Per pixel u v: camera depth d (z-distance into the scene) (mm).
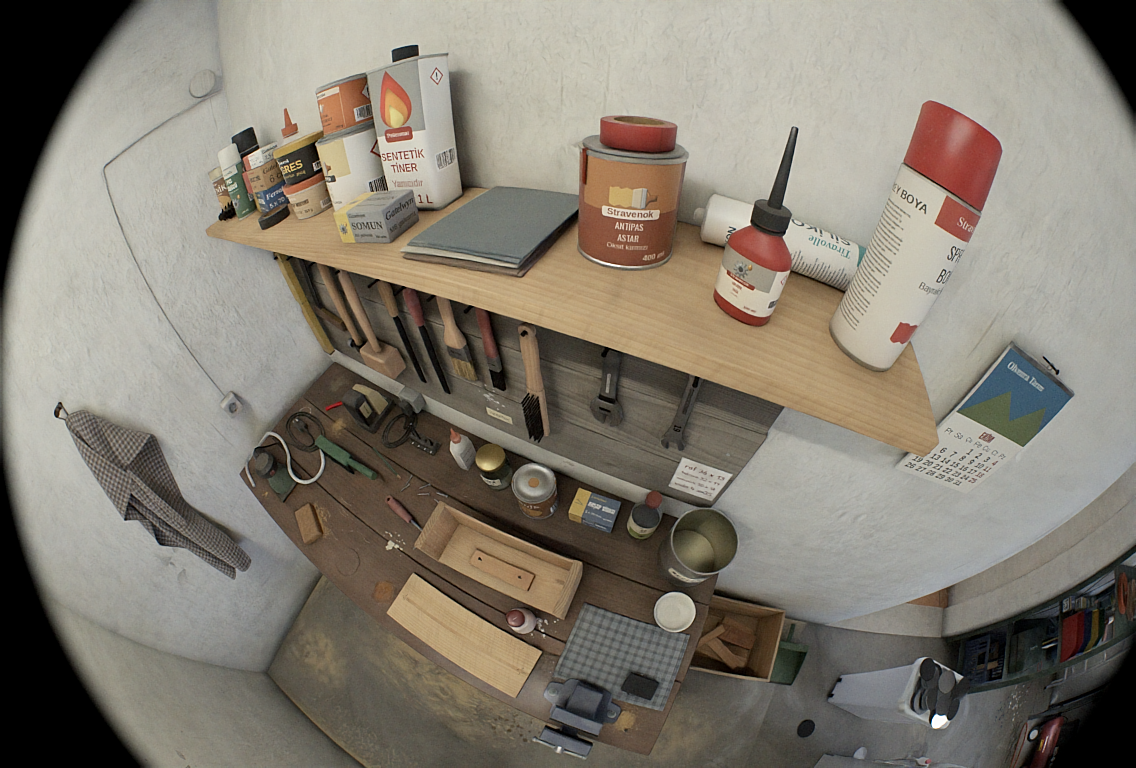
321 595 1251
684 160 227
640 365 516
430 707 1002
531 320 263
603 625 685
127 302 340
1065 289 146
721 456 591
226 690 480
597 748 949
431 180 339
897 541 595
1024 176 126
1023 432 261
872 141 212
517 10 233
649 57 244
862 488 528
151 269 398
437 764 804
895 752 640
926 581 671
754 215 199
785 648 1175
